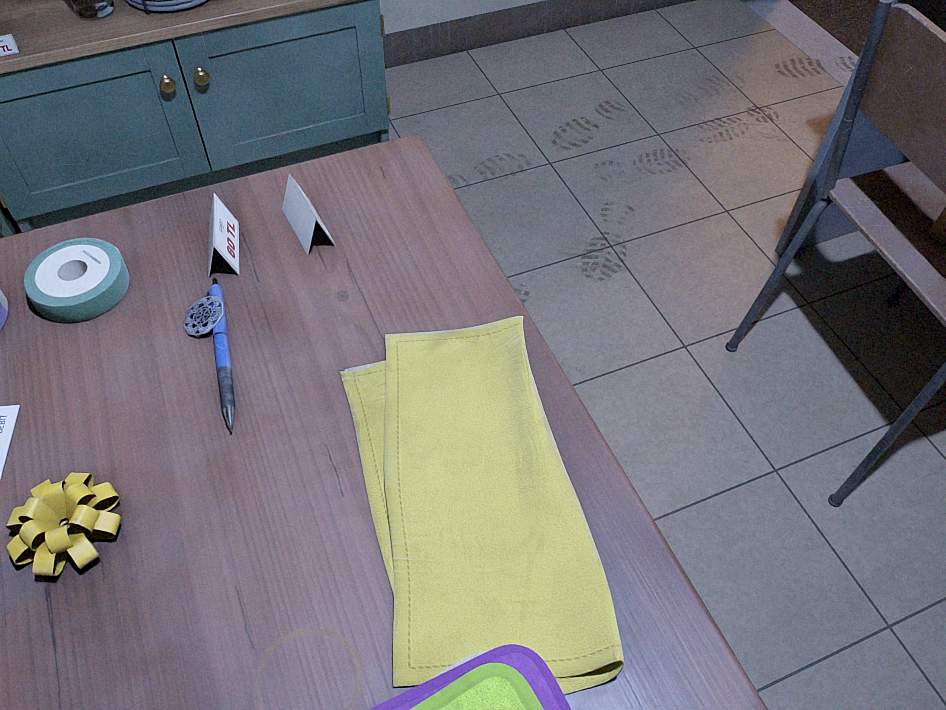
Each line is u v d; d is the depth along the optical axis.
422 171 0.703
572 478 0.519
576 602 0.462
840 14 2.584
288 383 0.563
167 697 0.434
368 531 0.495
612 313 1.790
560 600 0.465
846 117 1.249
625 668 0.446
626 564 0.484
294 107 1.907
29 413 0.545
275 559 0.483
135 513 0.500
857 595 1.399
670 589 0.474
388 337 0.585
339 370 0.568
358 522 0.499
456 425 0.540
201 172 1.930
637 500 0.510
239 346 0.582
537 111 2.242
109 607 0.464
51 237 0.648
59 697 0.433
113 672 0.441
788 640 1.350
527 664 0.438
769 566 1.430
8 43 1.555
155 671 0.442
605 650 0.436
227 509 0.503
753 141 2.173
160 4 1.639
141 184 1.890
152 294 0.612
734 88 2.322
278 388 0.560
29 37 1.602
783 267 1.526
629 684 0.441
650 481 1.533
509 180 2.061
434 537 0.489
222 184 0.690
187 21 1.642
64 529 0.465
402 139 0.730
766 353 1.726
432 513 0.499
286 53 1.795
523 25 2.435
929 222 1.326
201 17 1.652
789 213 1.998
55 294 0.584
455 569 0.478
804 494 1.519
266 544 0.489
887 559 1.440
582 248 1.914
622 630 0.459
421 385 0.558
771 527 1.477
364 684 0.439
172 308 0.604
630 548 0.490
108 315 0.599
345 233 0.655
